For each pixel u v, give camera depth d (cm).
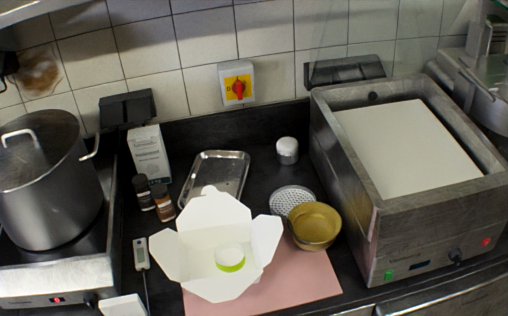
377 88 106.3
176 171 120.3
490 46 103.4
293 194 108.5
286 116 122.2
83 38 96.6
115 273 86.9
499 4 101.1
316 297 85.8
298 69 114.8
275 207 105.3
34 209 79.0
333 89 104.0
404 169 87.8
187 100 114.7
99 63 101.9
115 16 95.0
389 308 93.2
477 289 94.4
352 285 87.7
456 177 84.6
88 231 91.4
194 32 102.1
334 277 89.2
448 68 106.6
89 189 90.4
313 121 106.3
